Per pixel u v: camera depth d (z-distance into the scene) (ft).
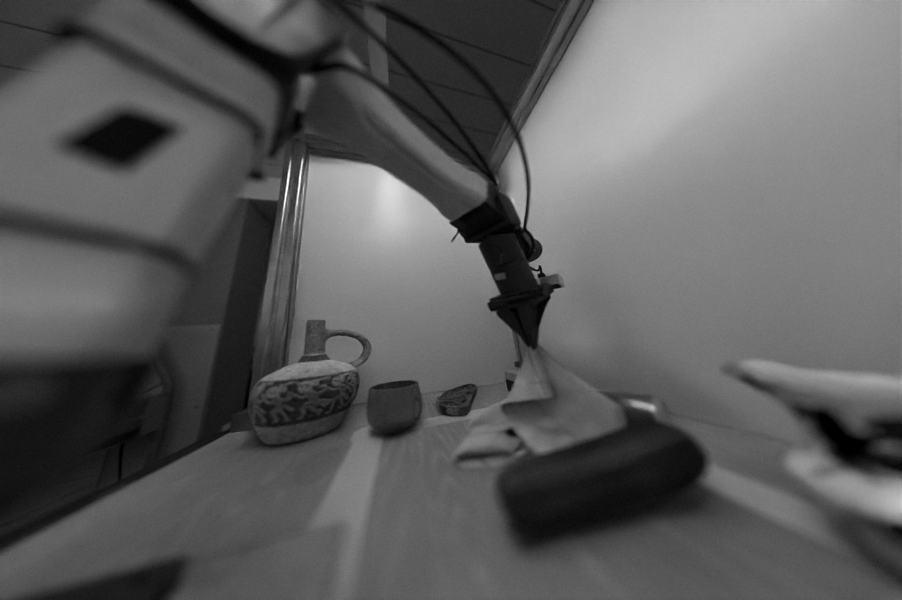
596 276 1.285
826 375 0.447
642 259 1.041
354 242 1.880
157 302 0.270
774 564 0.343
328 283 1.717
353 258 1.834
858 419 0.334
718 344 0.804
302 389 0.951
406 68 0.623
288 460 0.792
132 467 3.507
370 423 0.944
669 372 0.955
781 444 0.659
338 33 0.500
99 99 0.268
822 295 0.603
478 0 2.988
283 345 1.426
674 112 0.901
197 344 4.209
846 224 0.567
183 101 0.321
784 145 0.652
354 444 0.880
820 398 0.363
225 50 0.357
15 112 0.226
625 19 1.070
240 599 0.327
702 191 0.829
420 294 1.889
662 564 0.355
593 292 1.309
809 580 0.319
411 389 1.012
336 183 2.015
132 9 0.293
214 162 0.329
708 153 0.809
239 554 0.401
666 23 0.914
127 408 0.292
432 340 1.790
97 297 0.218
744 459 0.602
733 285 0.762
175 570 0.353
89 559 0.446
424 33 0.528
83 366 0.196
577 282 1.422
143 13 0.299
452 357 1.789
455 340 1.841
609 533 0.416
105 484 3.380
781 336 0.671
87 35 0.269
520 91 1.720
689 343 0.885
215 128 0.340
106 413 0.255
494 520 0.465
